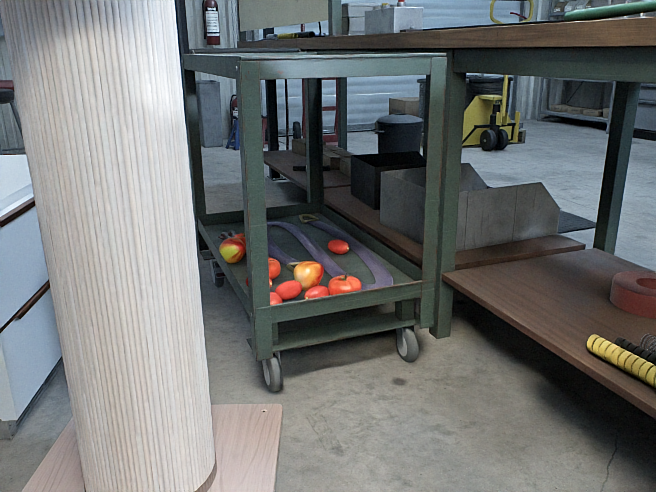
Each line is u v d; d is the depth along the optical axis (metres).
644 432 1.362
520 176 4.037
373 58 1.331
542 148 5.121
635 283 1.501
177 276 0.985
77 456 1.254
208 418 1.140
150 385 0.997
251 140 1.282
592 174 4.070
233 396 1.520
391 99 5.881
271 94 3.860
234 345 1.782
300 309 1.456
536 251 1.907
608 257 1.846
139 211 0.907
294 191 3.693
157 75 0.882
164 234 0.946
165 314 0.982
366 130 6.304
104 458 1.035
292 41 2.629
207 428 1.135
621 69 1.054
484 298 1.557
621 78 1.056
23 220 1.413
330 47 2.219
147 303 0.956
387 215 2.172
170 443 1.050
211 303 2.078
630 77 1.038
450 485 1.204
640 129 5.564
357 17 2.302
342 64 1.309
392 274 1.729
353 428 1.387
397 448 1.316
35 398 1.524
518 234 2.006
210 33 5.411
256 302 1.403
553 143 5.374
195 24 5.476
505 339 1.799
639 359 1.170
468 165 2.326
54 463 1.234
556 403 1.475
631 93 1.792
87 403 1.007
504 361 1.674
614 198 1.896
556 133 5.979
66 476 1.196
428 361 1.678
